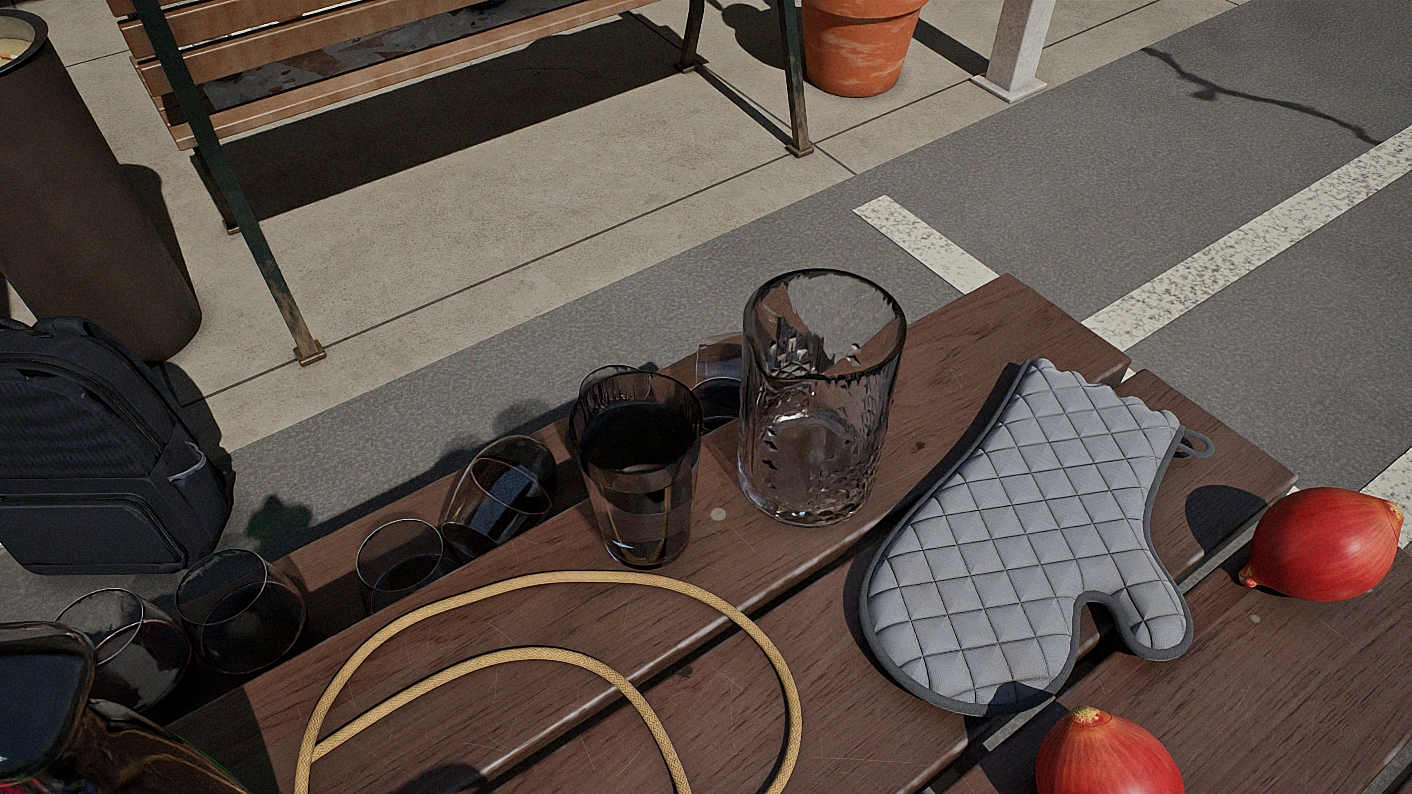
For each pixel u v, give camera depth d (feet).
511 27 5.753
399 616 1.942
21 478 4.216
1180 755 1.731
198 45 4.621
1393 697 1.804
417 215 6.779
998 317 2.546
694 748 1.749
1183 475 2.173
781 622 1.925
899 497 2.138
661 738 1.738
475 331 5.940
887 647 1.813
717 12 8.928
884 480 2.171
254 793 1.700
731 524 2.091
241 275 6.337
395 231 6.653
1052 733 1.580
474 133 7.518
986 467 2.082
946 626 1.816
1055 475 2.064
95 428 3.978
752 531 2.078
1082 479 2.056
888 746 1.748
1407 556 2.019
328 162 7.255
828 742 1.754
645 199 6.887
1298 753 1.732
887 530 2.160
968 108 7.708
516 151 7.335
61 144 4.752
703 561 2.026
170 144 7.449
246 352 5.829
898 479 2.173
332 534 3.216
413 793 1.697
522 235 6.608
